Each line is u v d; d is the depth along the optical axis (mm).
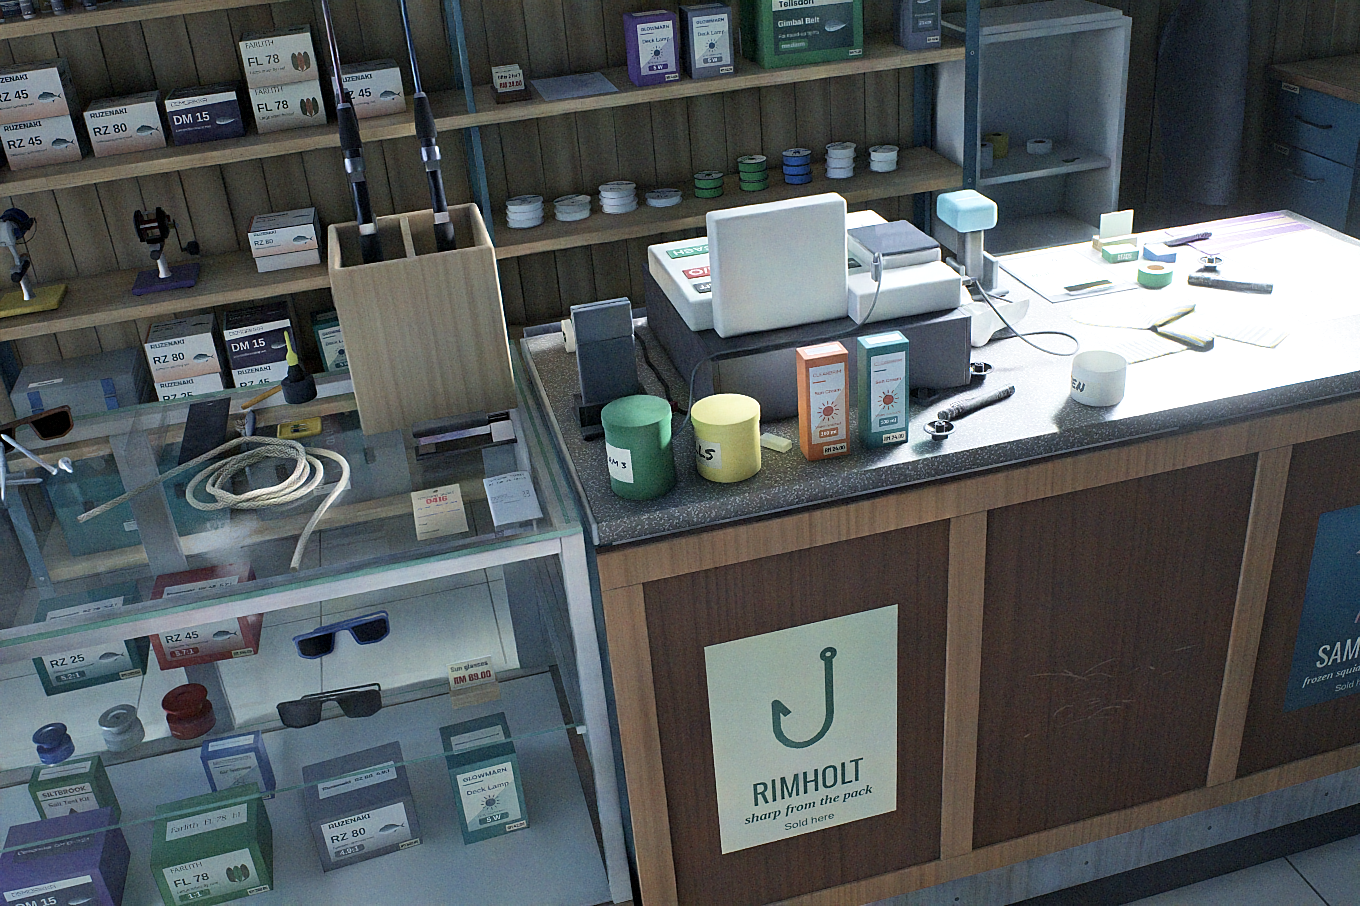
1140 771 1909
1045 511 1637
